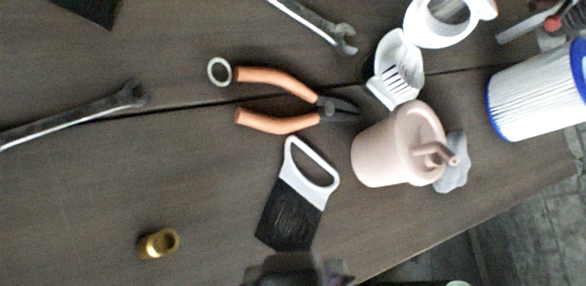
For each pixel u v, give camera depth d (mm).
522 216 1782
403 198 582
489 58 770
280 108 504
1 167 346
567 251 1663
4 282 332
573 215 1629
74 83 389
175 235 346
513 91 694
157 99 427
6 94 359
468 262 1950
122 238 384
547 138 822
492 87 729
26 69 370
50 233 355
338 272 258
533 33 878
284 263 175
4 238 338
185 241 413
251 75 475
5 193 344
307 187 496
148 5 442
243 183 459
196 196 428
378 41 620
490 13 582
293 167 491
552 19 641
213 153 447
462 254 1939
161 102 429
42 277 346
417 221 588
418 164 486
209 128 451
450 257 1893
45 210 357
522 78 686
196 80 454
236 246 440
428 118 510
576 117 653
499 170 716
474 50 749
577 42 644
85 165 380
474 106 715
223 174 449
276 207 471
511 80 703
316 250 491
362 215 538
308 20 546
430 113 509
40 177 359
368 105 583
